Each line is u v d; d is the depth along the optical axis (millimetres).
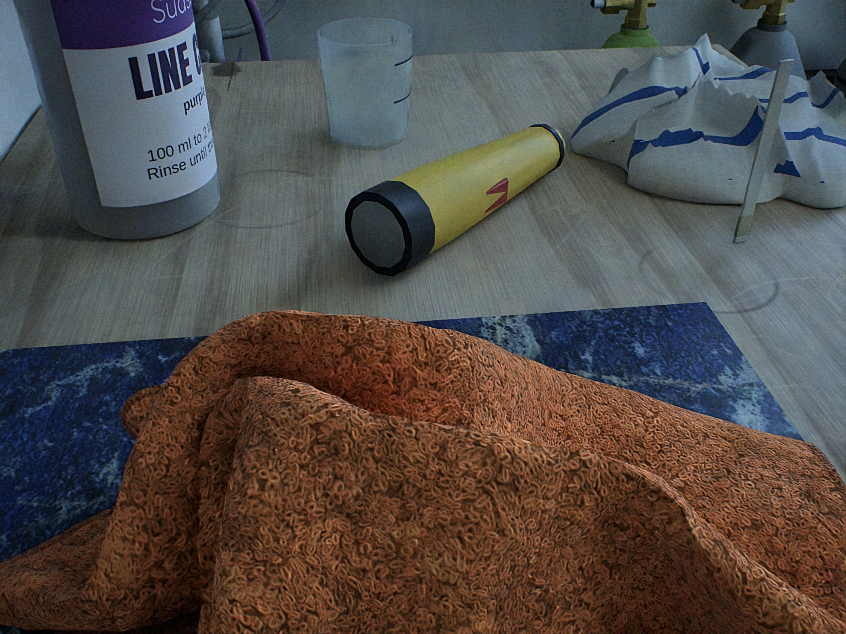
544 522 196
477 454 190
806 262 418
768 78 543
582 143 521
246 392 222
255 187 486
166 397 230
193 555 222
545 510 195
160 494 221
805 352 357
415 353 229
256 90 619
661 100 508
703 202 470
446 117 576
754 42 1213
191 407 234
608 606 212
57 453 303
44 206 467
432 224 390
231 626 184
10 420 318
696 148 478
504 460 191
